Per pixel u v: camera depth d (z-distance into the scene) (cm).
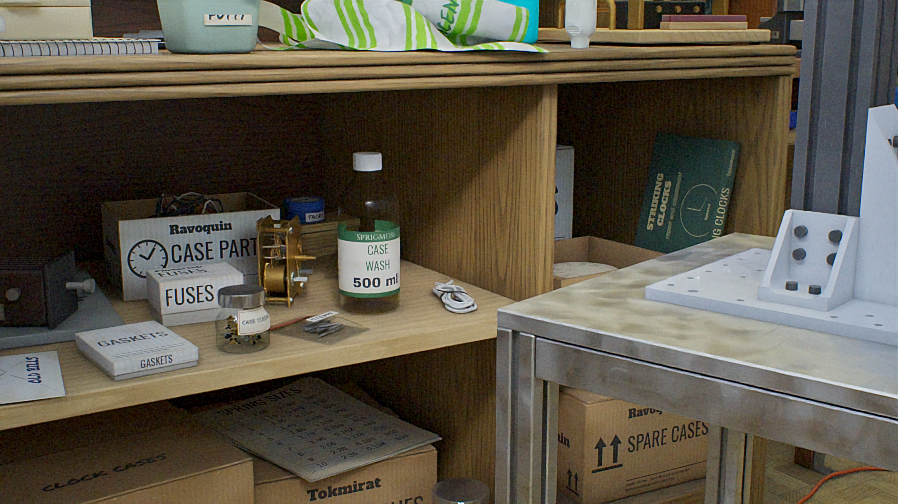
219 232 134.6
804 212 91.9
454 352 145.5
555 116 124.1
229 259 135.9
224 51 103.7
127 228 129.7
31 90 91.1
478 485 138.0
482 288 137.8
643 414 145.4
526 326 90.0
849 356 78.9
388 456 139.1
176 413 137.8
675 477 150.6
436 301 131.4
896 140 90.7
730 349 80.5
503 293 133.9
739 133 147.2
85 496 113.9
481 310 127.3
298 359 110.7
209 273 123.2
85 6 101.3
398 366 159.4
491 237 134.7
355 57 106.4
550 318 88.8
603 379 86.0
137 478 118.4
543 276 127.5
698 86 152.7
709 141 148.5
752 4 173.4
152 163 158.8
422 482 142.3
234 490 123.2
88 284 118.0
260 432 146.5
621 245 153.8
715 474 127.3
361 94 159.4
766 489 167.4
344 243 124.0
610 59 124.4
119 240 129.6
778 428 76.7
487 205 134.7
